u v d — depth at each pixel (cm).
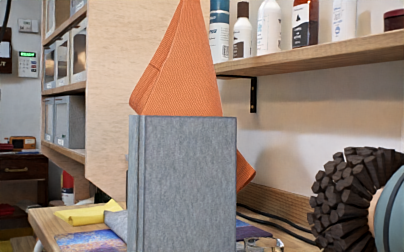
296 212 95.8
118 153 118.5
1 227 284.2
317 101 92.7
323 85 91.1
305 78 96.0
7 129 286.9
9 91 286.9
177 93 65.0
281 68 91.0
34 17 292.7
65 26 140.2
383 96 78.0
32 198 292.4
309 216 47.1
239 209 109.2
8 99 286.7
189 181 61.0
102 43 115.8
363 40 64.9
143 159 59.2
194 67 66.1
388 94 77.1
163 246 60.2
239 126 118.9
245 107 116.4
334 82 88.4
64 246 75.3
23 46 290.0
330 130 89.3
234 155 63.1
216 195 62.3
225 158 62.7
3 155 252.8
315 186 47.1
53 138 162.3
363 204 44.3
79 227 89.4
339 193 45.5
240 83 118.6
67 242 77.6
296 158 98.4
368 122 80.9
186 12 66.7
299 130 97.6
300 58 77.1
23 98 290.8
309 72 94.9
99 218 93.2
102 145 116.5
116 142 118.2
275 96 105.2
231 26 122.8
